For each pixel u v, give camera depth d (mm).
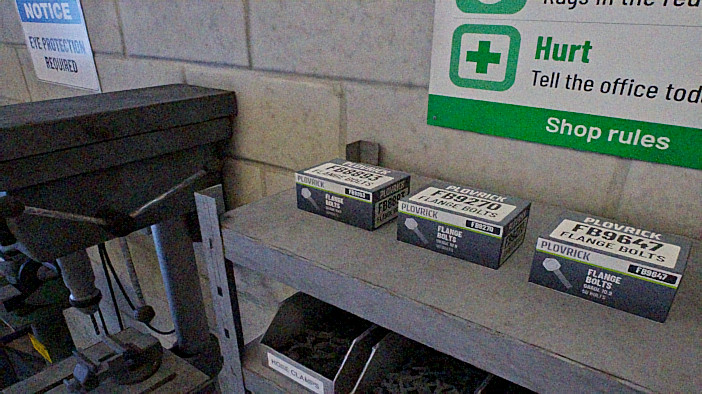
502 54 581
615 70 516
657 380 319
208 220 540
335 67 741
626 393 319
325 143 815
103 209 778
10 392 941
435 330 401
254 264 523
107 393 944
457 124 653
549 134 585
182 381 979
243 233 522
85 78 1208
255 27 806
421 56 649
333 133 796
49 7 1179
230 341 623
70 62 1222
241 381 651
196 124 853
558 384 349
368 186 520
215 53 891
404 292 418
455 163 684
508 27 564
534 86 573
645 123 518
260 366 638
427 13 620
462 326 382
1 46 1452
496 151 640
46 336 1414
